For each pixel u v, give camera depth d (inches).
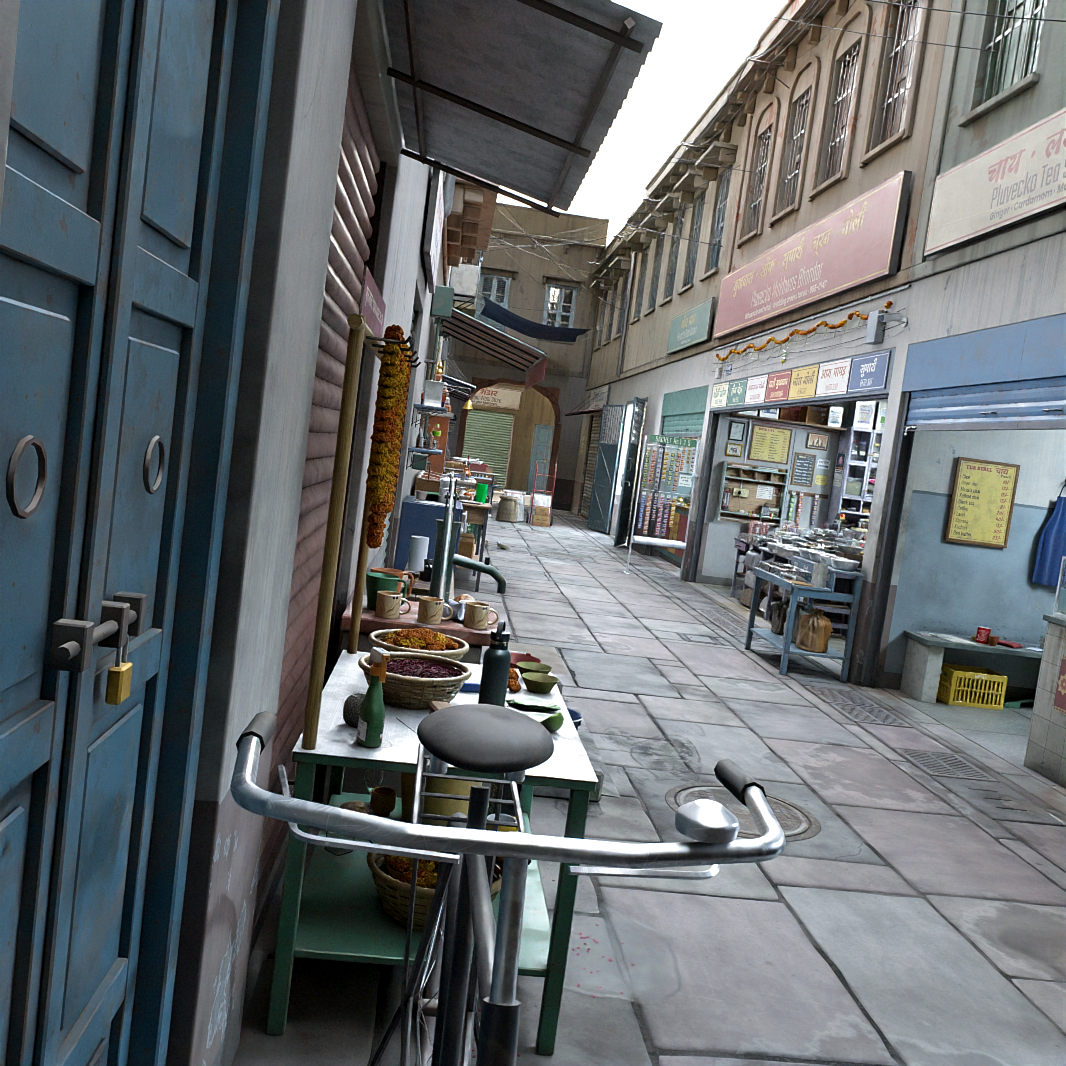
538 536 638.69
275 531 73.48
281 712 108.95
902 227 288.45
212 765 64.29
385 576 147.32
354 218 116.25
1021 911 139.95
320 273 79.92
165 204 49.95
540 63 95.54
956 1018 108.56
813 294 349.53
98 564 44.23
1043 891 148.51
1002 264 235.31
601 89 93.80
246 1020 91.53
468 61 102.77
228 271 59.05
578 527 762.97
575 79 97.72
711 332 502.29
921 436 282.23
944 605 287.20
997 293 235.96
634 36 83.74
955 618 287.83
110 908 55.72
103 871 53.51
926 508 284.21
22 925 43.22
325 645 87.46
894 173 303.35
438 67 106.31
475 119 118.73
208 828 64.62
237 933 79.25
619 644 302.05
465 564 194.14
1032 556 288.21
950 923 133.33
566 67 95.10
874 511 288.09
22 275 35.77
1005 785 203.76
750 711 238.18
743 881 137.72
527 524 726.13
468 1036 68.70
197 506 60.08
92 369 41.89
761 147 457.67
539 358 377.43
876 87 323.98
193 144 53.46
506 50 96.89
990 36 258.94
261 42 58.09
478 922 43.64
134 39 41.66
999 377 230.70
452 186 287.91
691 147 556.82
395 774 140.66
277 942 89.00
